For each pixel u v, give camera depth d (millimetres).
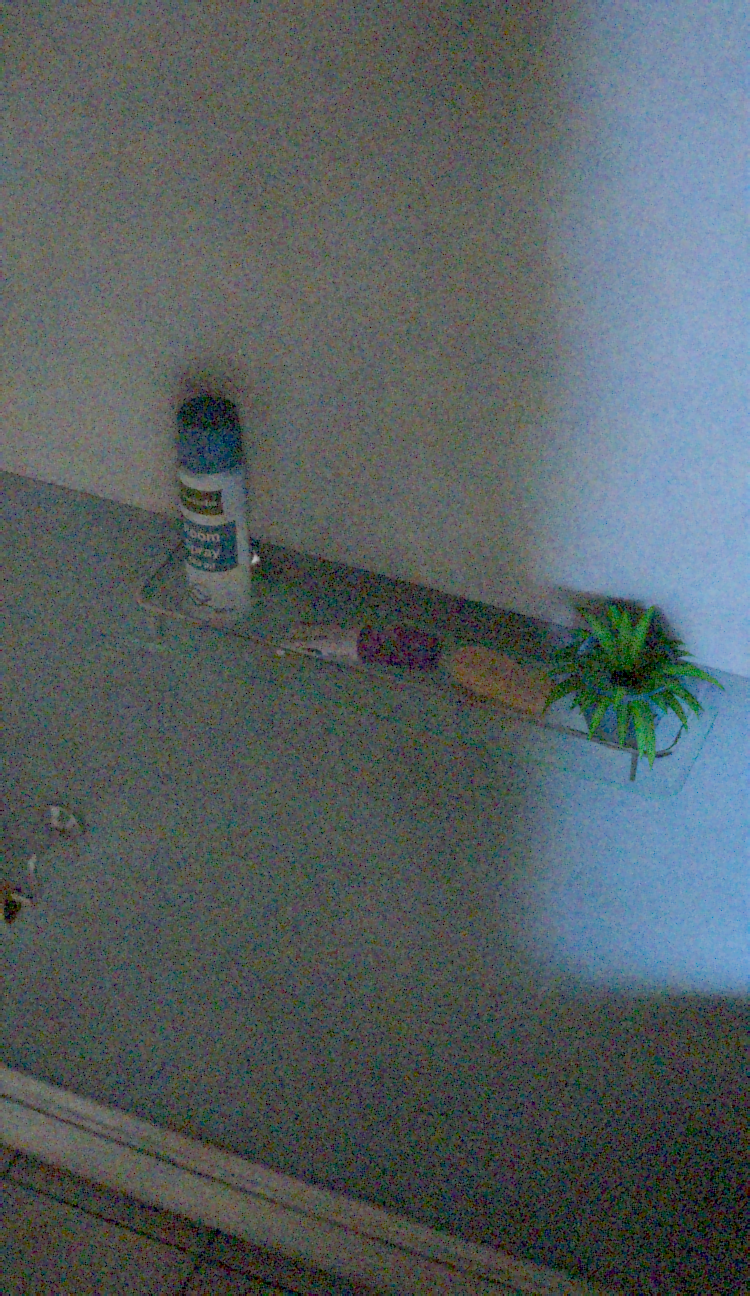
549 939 2151
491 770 2033
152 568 2055
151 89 1702
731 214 1555
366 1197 2602
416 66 1587
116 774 2278
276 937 2339
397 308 1740
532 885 2110
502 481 1809
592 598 1848
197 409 1807
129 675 2167
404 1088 2419
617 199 1588
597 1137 2328
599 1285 2509
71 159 1782
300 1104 2530
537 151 1591
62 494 2043
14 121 1780
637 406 1701
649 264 1613
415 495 1859
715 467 1706
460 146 1617
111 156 1762
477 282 1691
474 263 1681
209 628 1878
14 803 2390
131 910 2423
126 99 1718
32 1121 2796
